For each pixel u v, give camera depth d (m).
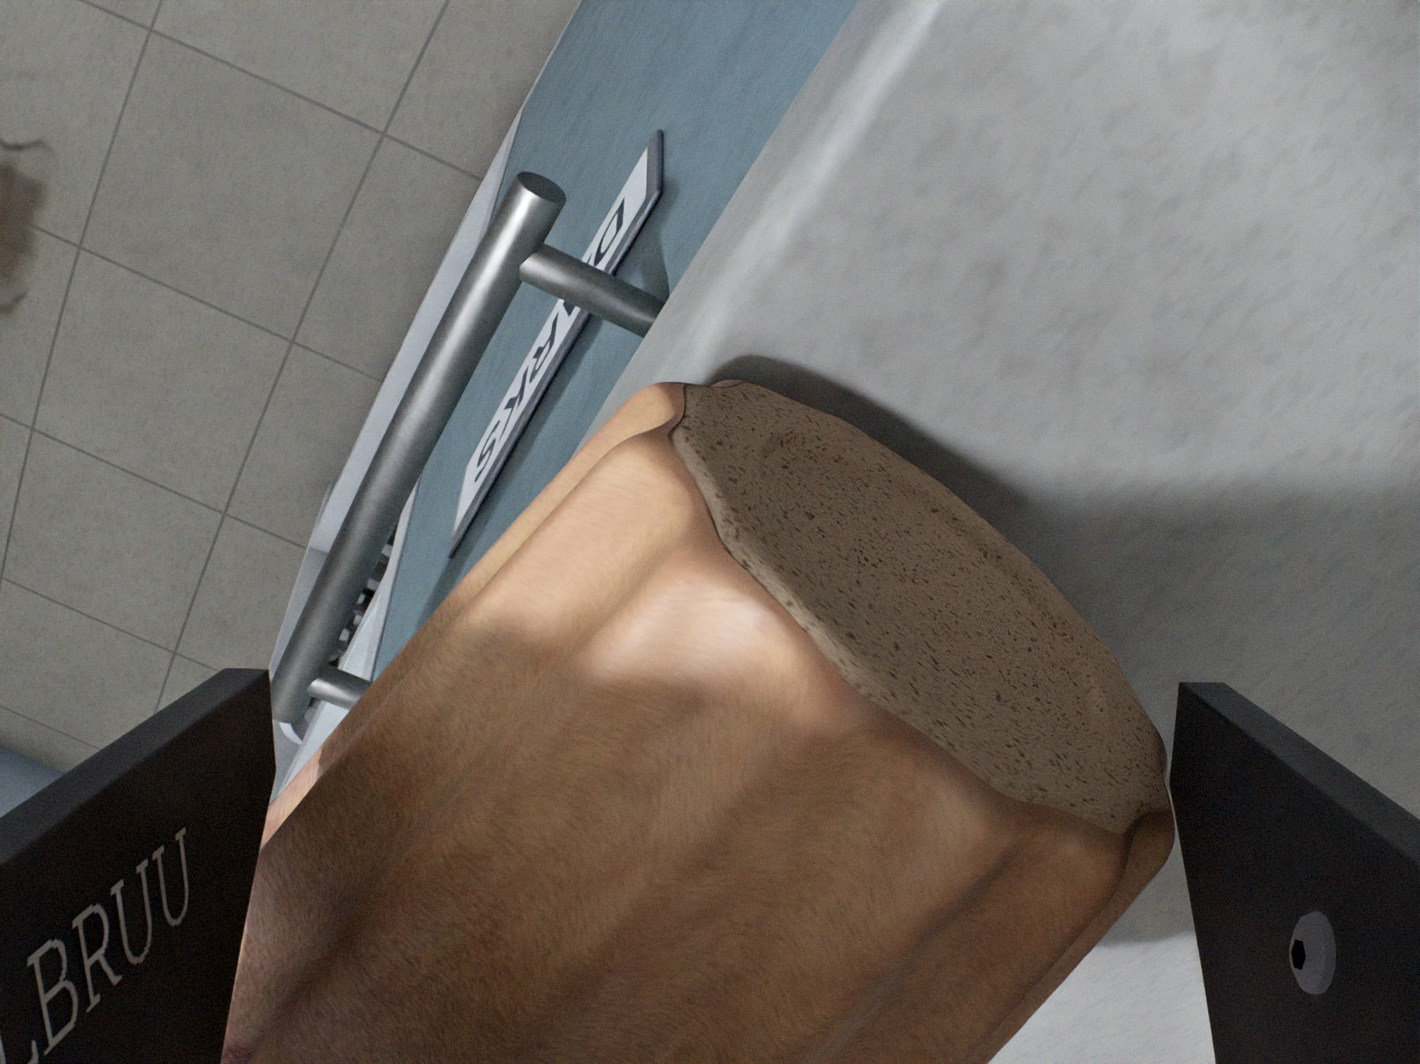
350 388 1.176
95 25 0.944
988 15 0.107
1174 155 0.116
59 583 1.307
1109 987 0.205
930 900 0.082
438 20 0.970
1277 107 0.113
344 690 0.302
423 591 0.393
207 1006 0.093
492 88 1.009
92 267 1.081
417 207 1.069
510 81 1.006
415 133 1.028
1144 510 0.142
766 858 0.084
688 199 0.274
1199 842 0.104
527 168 0.660
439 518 0.423
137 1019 0.080
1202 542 0.145
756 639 0.085
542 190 0.229
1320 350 0.129
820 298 0.124
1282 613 0.153
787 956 0.087
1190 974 0.205
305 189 1.052
